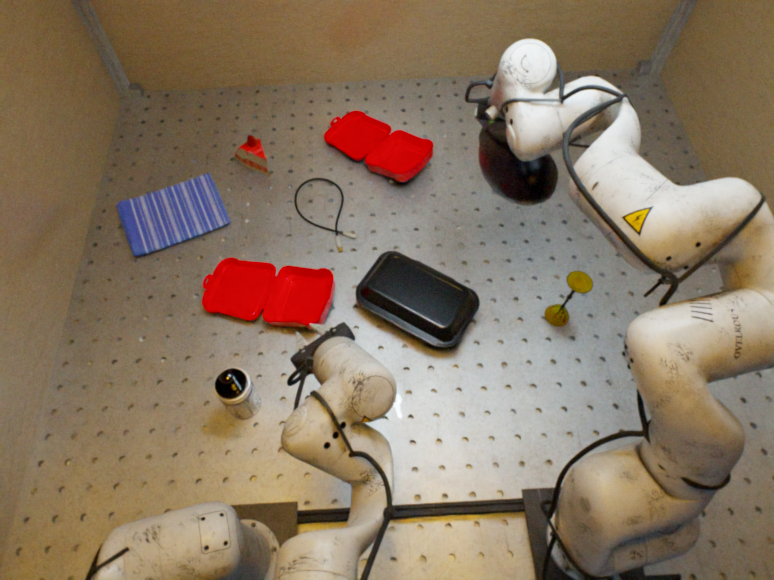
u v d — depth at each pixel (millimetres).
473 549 977
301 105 1540
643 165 595
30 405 1079
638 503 598
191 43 1457
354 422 688
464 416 1104
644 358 529
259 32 1439
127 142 1479
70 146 1275
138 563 668
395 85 1575
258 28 1429
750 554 968
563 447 1063
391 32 1457
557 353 1160
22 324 1066
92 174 1372
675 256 541
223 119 1517
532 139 734
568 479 660
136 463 1060
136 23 1402
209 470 1051
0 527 978
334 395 661
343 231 1324
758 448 1058
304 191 1387
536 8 1420
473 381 1132
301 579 529
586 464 637
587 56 1553
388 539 987
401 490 1028
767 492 1018
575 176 568
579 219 1331
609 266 1264
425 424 1089
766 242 542
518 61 734
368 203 1365
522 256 1281
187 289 1250
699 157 1414
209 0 1359
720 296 555
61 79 1252
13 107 1074
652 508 600
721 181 563
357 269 1270
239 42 1461
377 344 1176
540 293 1232
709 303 545
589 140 1459
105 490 1036
